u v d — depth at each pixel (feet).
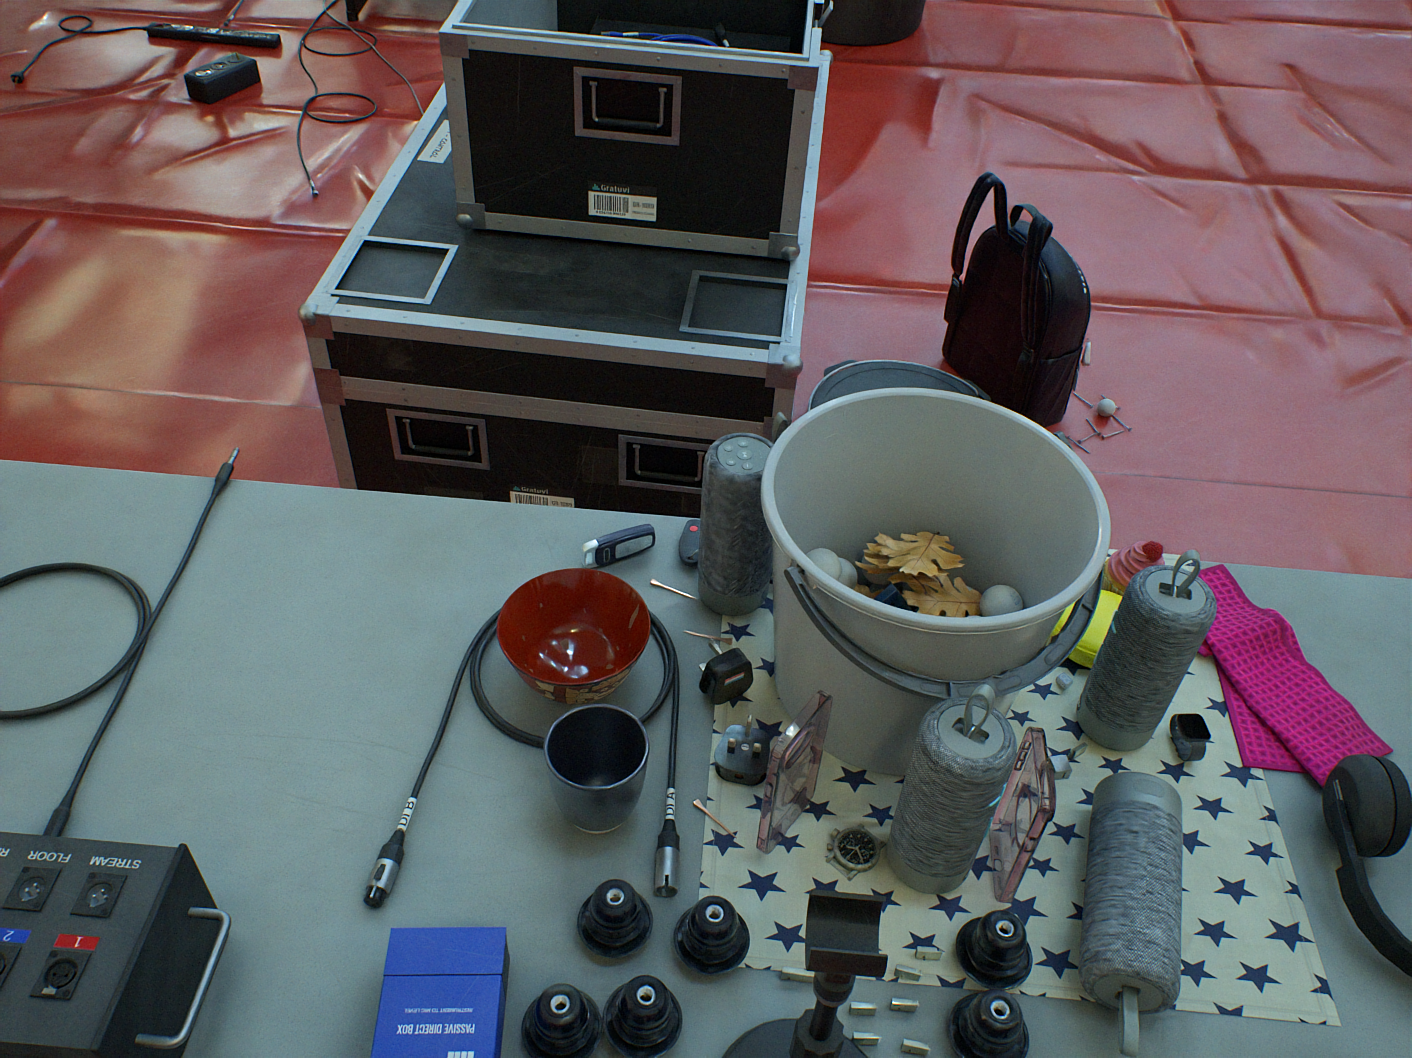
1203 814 3.448
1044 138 11.634
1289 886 3.296
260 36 12.310
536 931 3.116
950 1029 2.931
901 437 3.580
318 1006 2.957
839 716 3.340
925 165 11.157
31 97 11.368
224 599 3.877
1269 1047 2.982
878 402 3.487
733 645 3.822
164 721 3.533
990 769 2.821
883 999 3.026
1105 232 10.426
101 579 3.916
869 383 8.011
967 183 10.946
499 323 5.998
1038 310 7.833
